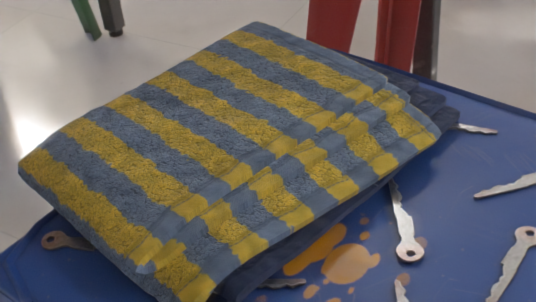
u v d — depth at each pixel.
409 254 0.372
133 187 0.383
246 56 0.470
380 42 1.065
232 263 0.346
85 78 1.377
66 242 0.395
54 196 0.399
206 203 0.369
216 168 0.388
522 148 0.428
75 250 0.393
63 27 1.536
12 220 1.091
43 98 1.336
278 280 0.362
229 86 0.447
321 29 0.757
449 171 0.418
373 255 0.372
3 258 0.397
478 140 0.437
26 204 1.116
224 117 0.420
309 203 0.375
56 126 1.266
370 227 0.389
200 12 1.538
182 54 1.415
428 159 0.427
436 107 0.445
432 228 0.385
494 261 0.364
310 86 0.437
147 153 0.402
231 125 0.413
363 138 0.412
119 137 0.415
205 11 1.540
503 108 0.464
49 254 0.392
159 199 0.374
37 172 0.412
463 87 1.263
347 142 0.407
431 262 0.367
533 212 0.388
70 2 1.622
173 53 1.420
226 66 0.464
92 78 1.375
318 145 0.402
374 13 1.480
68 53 1.452
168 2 1.584
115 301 0.363
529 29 1.391
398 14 1.058
